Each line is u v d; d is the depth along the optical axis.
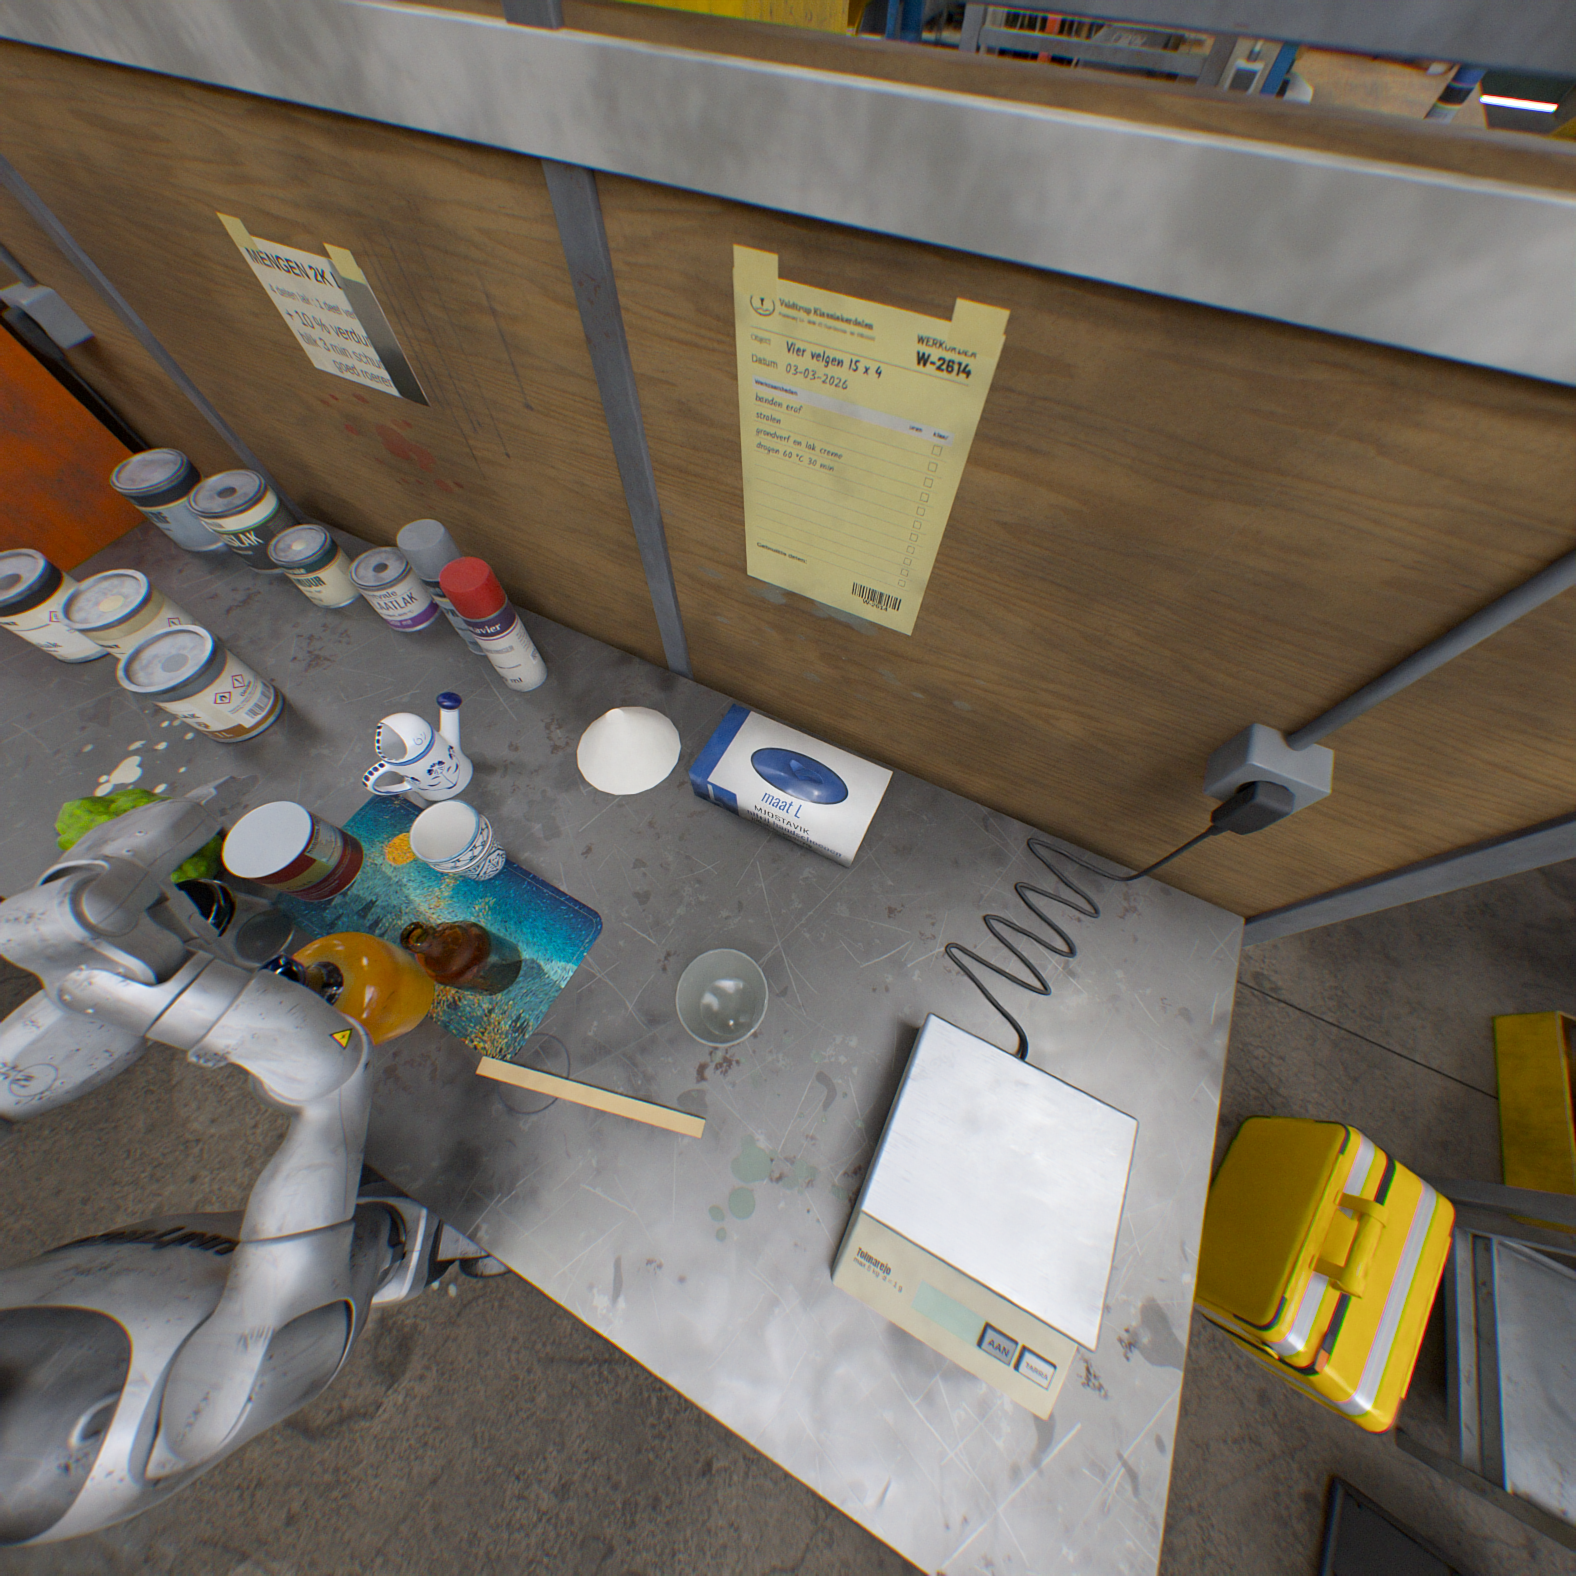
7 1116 0.431
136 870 0.416
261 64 0.459
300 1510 1.094
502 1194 0.589
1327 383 0.334
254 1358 0.356
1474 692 0.429
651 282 0.467
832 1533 1.083
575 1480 1.113
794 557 0.635
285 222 0.590
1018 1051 0.652
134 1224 0.468
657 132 0.375
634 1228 0.577
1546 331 0.276
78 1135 1.374
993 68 0.298
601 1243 0.571
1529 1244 1.093
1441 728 0.462
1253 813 0.530
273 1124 1.386
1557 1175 1.257
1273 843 0.649
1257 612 0.455
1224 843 0.687
